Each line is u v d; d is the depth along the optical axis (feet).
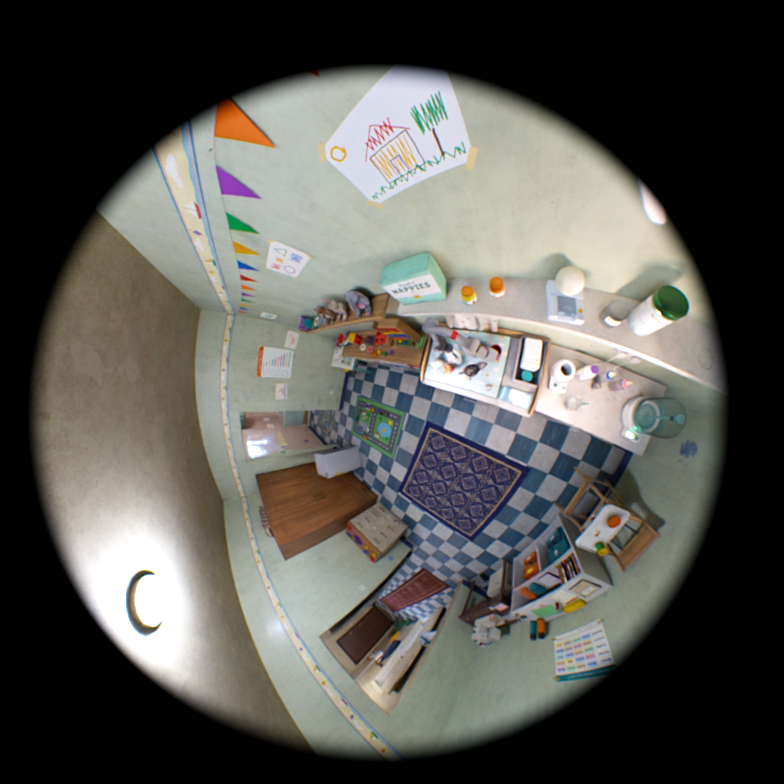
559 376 1.526
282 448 10.640
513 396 2.256
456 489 5.830
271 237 0.984
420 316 3.296
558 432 3.111
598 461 1.926
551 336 1.586
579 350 1.328
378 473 9.127
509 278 1.058
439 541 6.197
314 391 9.184
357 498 8.419
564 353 1.563
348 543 6.799
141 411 0.999
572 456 2.675
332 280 2.272
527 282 0.924
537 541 2.908
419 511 7.132
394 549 6.917
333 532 6.845
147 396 1.171
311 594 3.531
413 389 7.271
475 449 5.335
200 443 4.358
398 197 0.555
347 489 8.968
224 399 5.257
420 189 0.441
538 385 1.870
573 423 1.537
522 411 2.307
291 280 2.232
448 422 6.147
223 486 5.890
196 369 3.814
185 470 2.601
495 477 4.707
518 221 0.388
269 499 6.211
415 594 6.929
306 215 0.752
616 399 0.849
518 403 2.203
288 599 2.966
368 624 8.105
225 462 5.874
